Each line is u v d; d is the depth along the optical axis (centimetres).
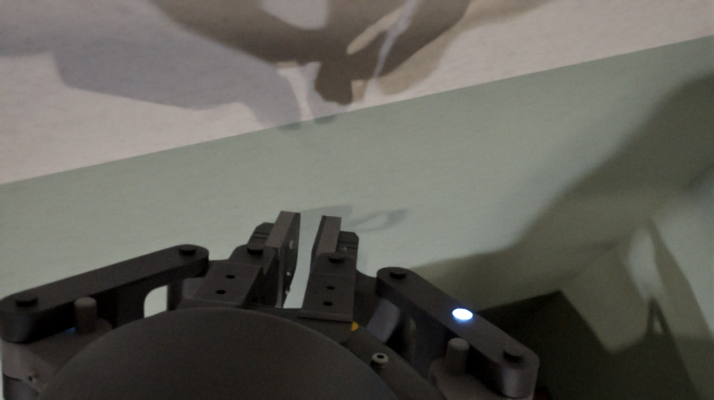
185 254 20.5
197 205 33.6
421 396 15.1
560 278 75.5
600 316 73.1
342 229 42.3
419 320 19.0
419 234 47.3
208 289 17.5
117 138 26.2
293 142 30.1
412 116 30.7
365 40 24.4
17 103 22.6
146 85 23.5
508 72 29.2
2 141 24.4
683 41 30.7
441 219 45.5
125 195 30.7
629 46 29.8
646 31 29.0
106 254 36.4
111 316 18.4
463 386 16.9
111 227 33.4
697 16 28.9
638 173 47.2
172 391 9.9
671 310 59.1
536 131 35.9
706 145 45.3
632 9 27.1
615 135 39.4
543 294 82.2
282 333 11.8
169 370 10.4
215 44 22.4
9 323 16.6
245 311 12.3
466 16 24.6
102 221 32.6
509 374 16.4
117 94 23.6
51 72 21.6
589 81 32.0
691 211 53.2
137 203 31.7
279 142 29.8
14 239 31.9
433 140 33.6
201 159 29.4
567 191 46.9
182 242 37.6
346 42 24.2
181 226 35.5
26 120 23.6
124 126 25.5
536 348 95.3
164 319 12.0
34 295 17.1
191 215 34.5
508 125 34.3
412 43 25.3
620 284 67.1
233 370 10.5
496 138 35.4
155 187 30.7
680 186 53.1
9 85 21.7
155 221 34.1
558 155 40.0
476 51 27.0
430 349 18.7
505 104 32.0
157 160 28.5
